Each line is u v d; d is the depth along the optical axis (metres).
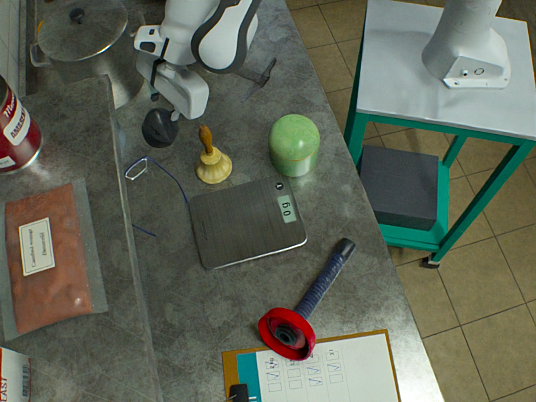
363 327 0.906
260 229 0.980
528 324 1.766
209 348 0.899
